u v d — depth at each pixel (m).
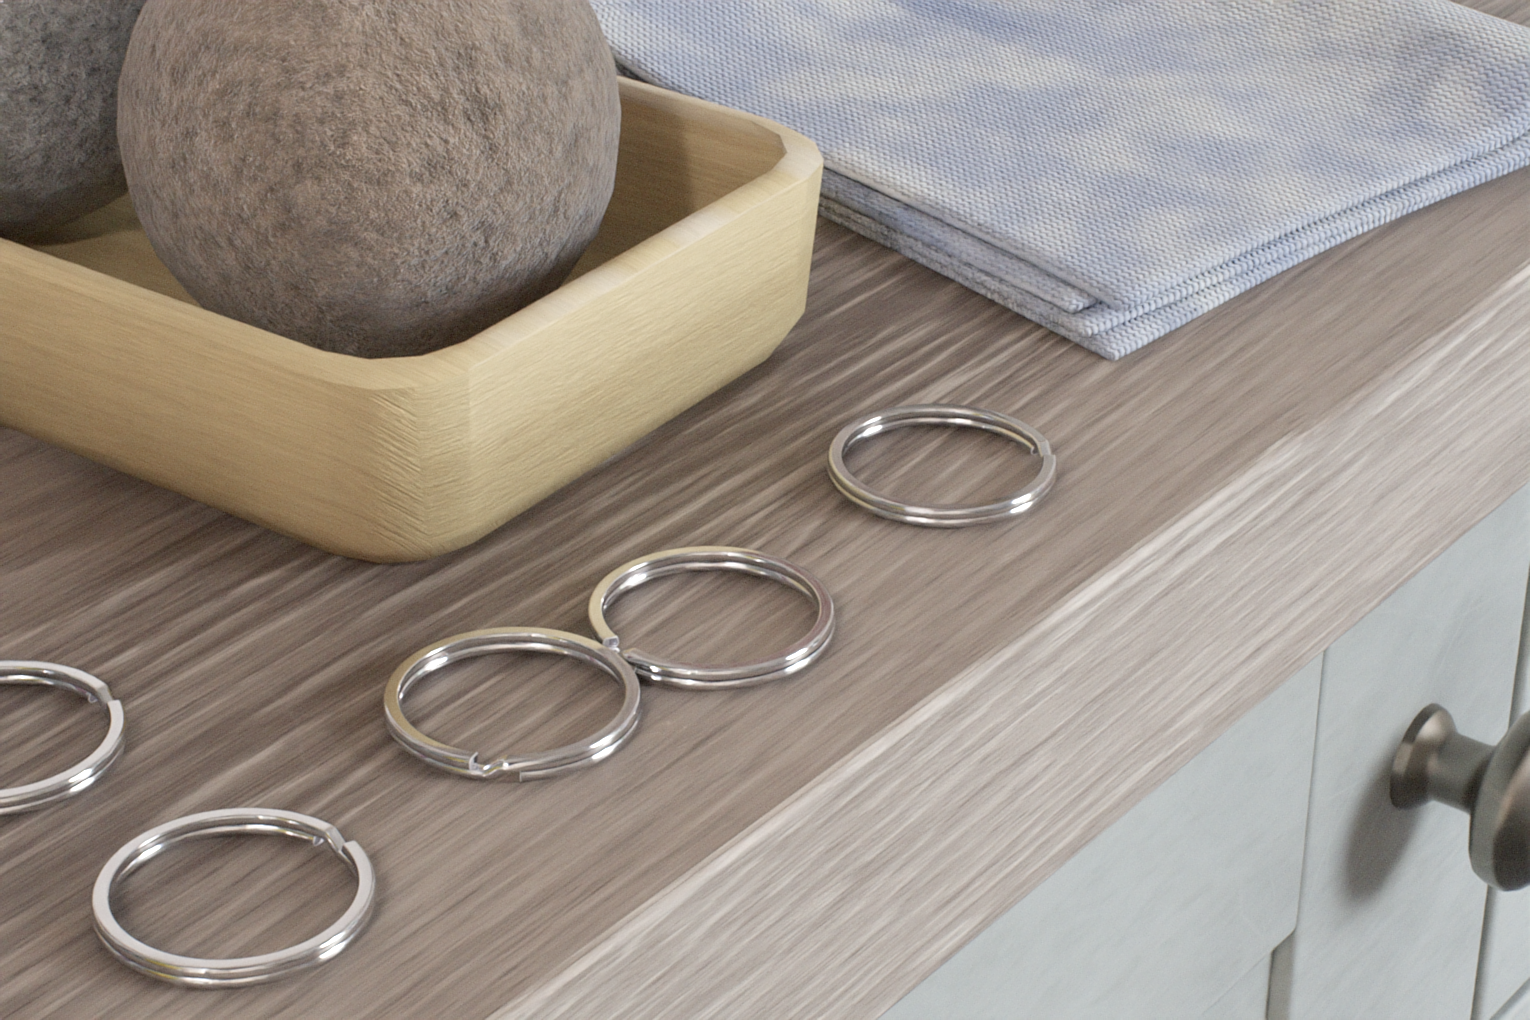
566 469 0.447
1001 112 0.551
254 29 0.435
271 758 0.399
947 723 0.414
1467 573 0.587
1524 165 0.548
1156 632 0.452
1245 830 0.546
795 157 0.474
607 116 0.457
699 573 0.436
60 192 0.490
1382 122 0.548
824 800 0.396
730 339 0.470
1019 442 0.465
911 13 0.588
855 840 0.404
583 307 0.437
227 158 0.437
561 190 0.448
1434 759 0.586
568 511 0.450
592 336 0.441
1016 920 0.491
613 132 0.459
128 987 0.361
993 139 0.541
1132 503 0.453
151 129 0.444
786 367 0.486
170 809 0.390
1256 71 0.566
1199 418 0.474
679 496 0.453
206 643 0.421
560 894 0.376
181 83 0.440
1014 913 0.490
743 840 0.386
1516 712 0.630
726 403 0.476
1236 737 0.532
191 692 0.411
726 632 0.424
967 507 0.445
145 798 0.392
